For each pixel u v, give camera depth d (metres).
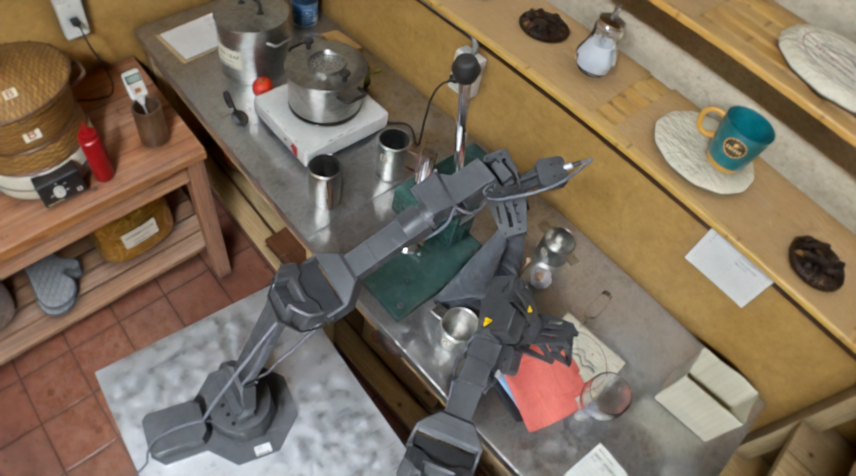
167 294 2.019
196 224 2.026
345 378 1.137
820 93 0.627
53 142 1.269
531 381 1.137
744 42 0.685
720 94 0.953
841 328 0.730
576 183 1.359
